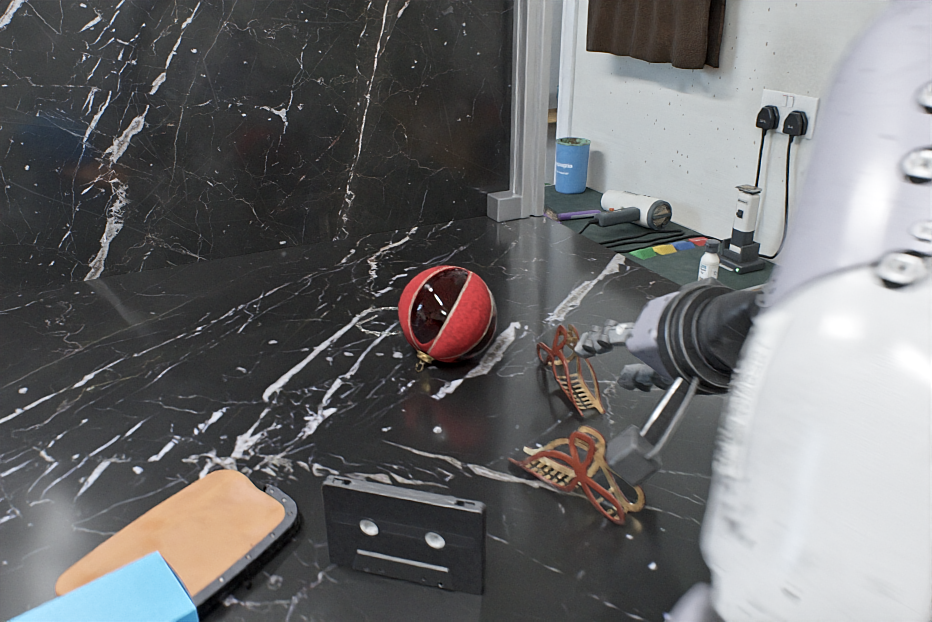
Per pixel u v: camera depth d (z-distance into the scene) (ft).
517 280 2.884
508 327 2.505
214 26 2.750
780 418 0.394
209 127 2.877
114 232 2.860
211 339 2.419
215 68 2.807
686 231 6.079
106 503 1.676
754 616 0.375
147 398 2.086
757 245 5.240
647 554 1.532
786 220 5.263
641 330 1.558
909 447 0.340
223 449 1.865
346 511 1.434
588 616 1.385
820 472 0.365
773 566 0.372
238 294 2.755
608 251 3.183
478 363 2.275
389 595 1.431
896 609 0.330
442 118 3.331
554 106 11.696
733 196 5.765
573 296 2.743
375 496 1.397
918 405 0.343
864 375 0.363
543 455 1.700
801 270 0.441
